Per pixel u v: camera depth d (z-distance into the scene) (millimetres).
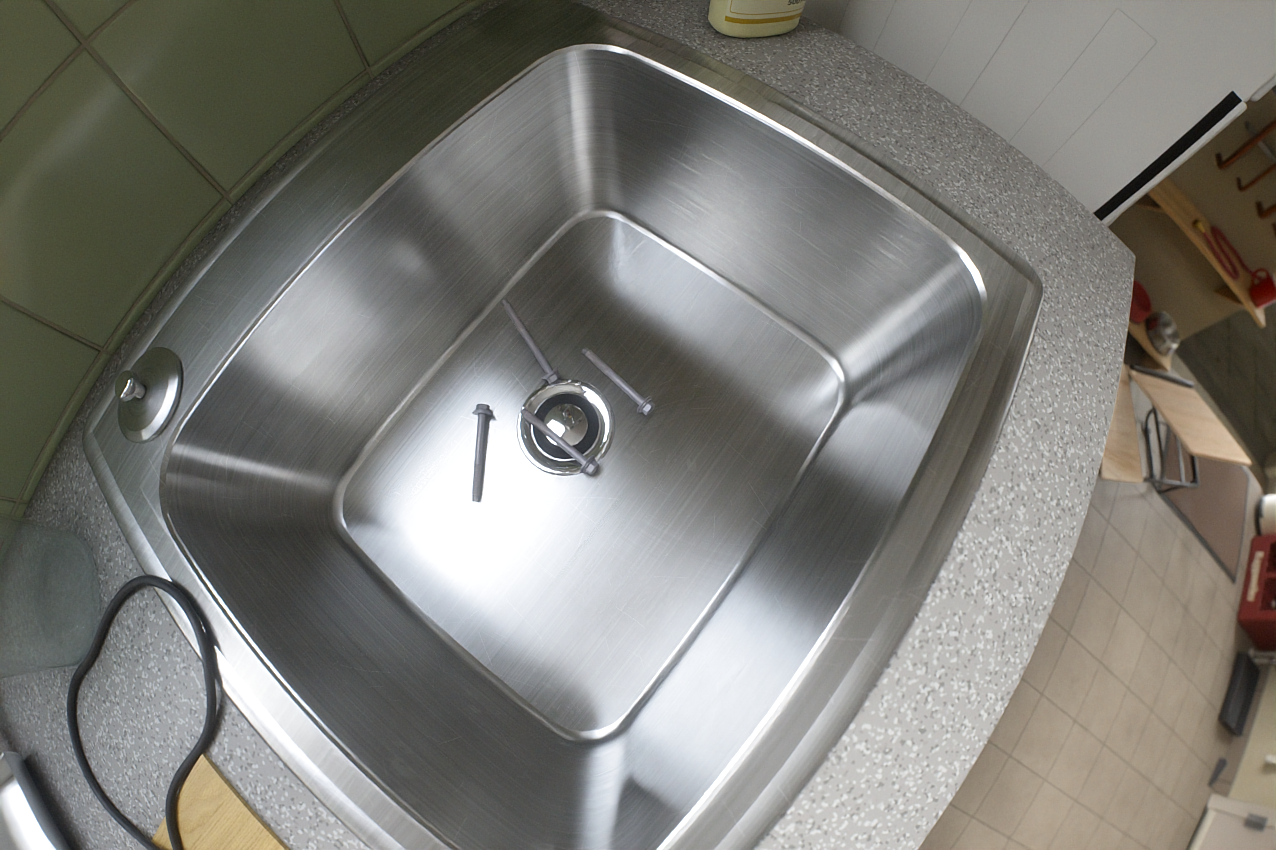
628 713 370
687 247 474
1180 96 192
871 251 329
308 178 282
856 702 201
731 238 422
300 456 352
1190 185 833
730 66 311
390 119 296
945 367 279
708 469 427
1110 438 936
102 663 192
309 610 272
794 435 437
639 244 488
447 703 298
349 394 367
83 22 117
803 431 438
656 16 334
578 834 234
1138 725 936
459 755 254
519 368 450
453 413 437
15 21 84
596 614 393
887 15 324
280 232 270
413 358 415
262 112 256
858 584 220
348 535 404
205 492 260
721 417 440
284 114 273
